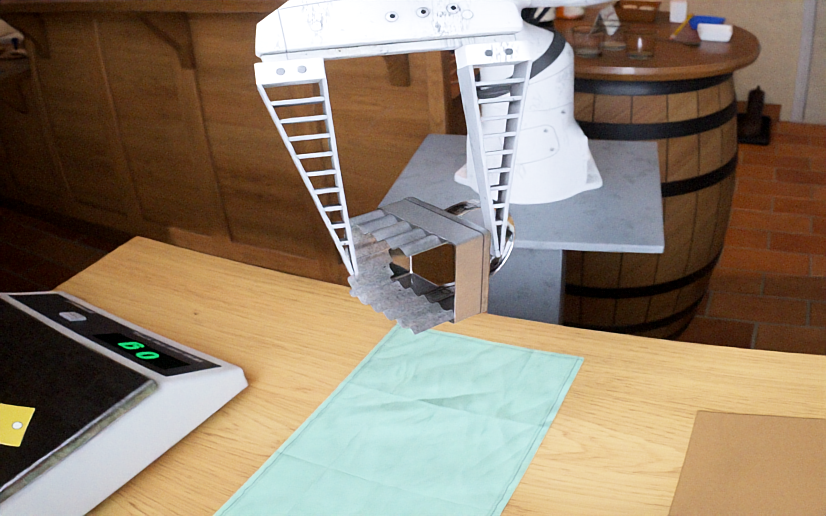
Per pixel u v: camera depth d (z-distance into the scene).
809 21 3.196
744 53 1.495
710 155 1.566
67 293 0.693
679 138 1.514
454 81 1.805
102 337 0.577
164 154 2.067
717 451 0.522
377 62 1.684
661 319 1.736
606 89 1.481
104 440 0.440
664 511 0.460
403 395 0.611
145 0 1.576
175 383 0.517
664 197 1.547
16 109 2.209
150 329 0.697
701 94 1.512
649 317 1.718
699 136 1.542
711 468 0.502
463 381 0.633
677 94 1.488
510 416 0.583
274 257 2.068
